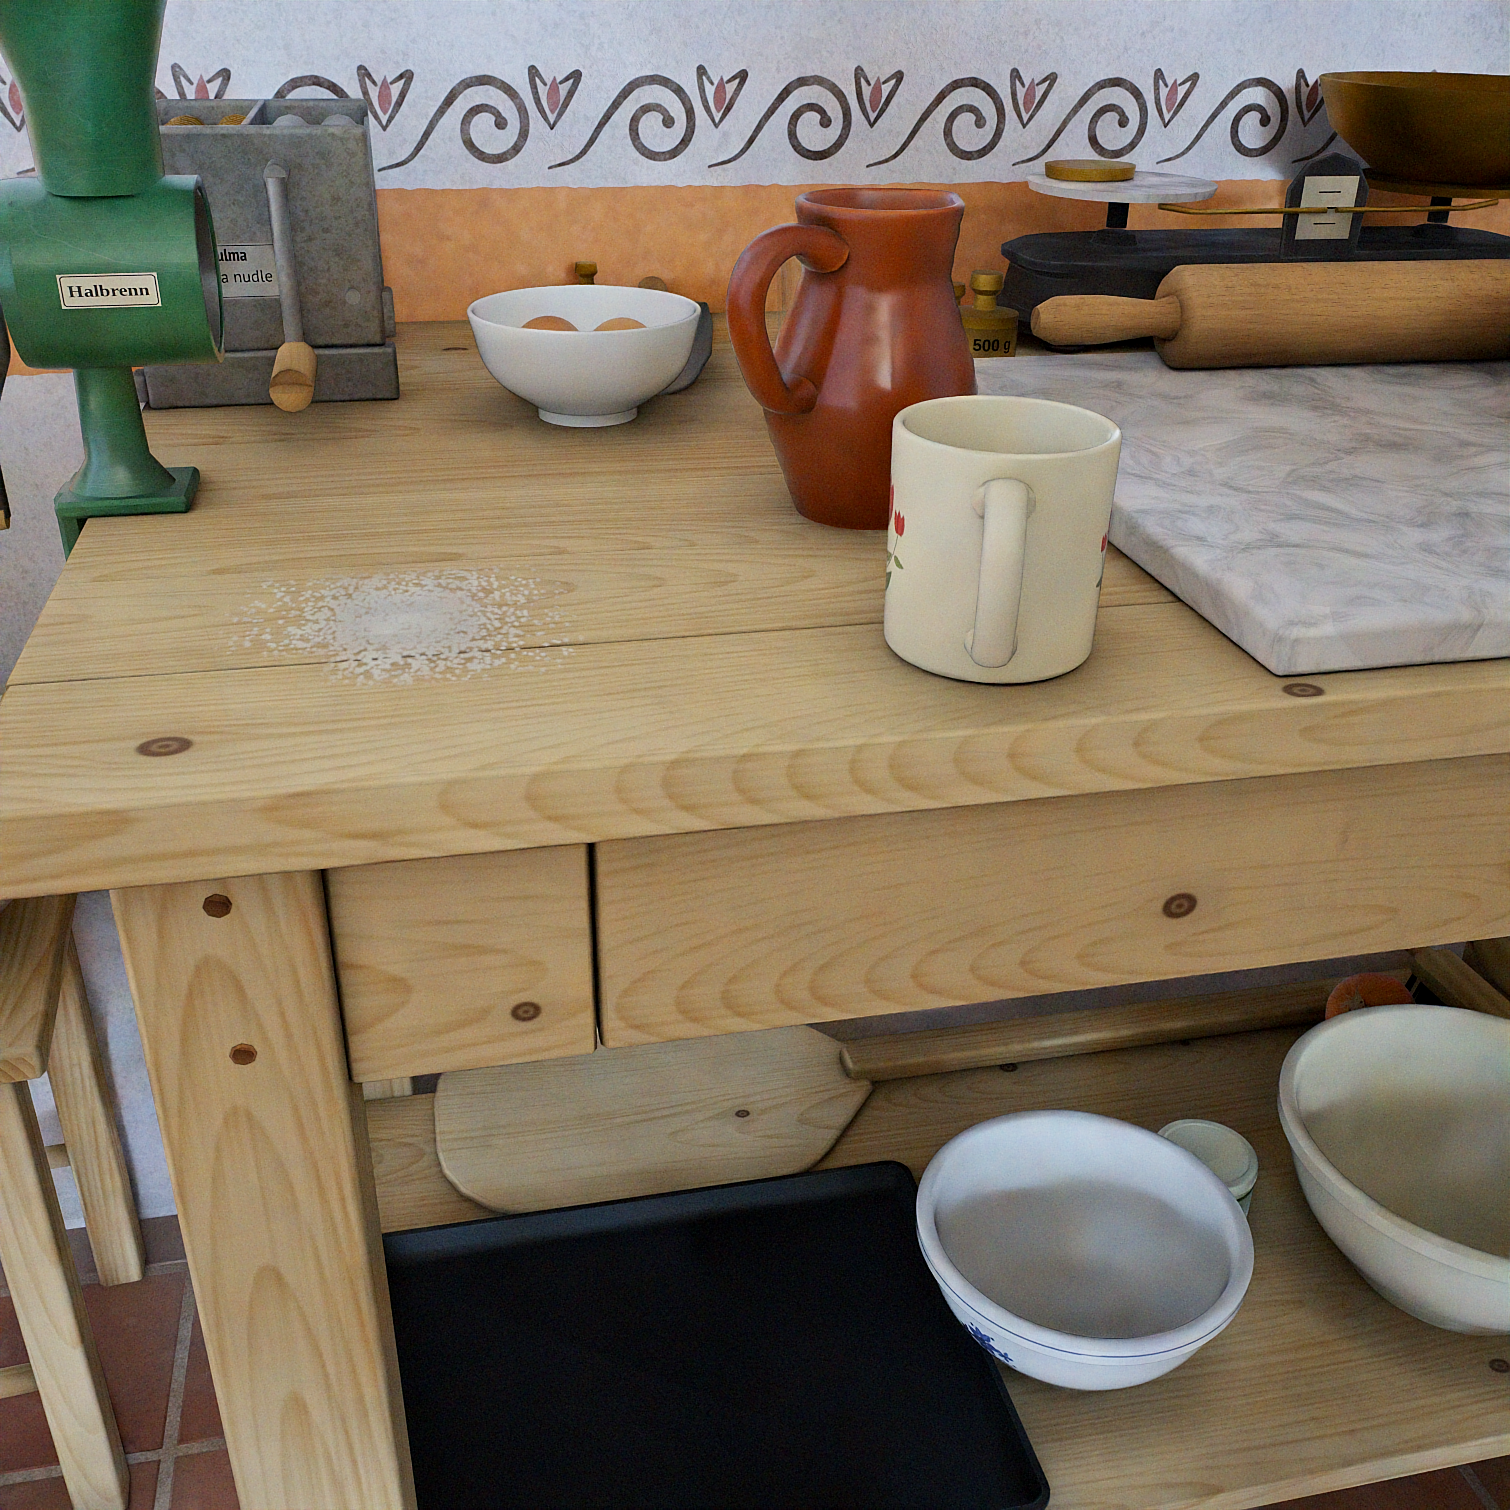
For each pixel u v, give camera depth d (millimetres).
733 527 709
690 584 644
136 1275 1328
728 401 910
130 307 655
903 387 666
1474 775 646
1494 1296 972
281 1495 672
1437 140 1010
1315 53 1150
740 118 1082
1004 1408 984
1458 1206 1163
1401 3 1147
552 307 906
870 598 634
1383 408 844
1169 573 641
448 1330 1052
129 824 475
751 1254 1119
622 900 581
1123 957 650
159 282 652
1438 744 576
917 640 562
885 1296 1086
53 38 610
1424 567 621
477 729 521
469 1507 932
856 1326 1061
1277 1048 1345
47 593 1127
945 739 527
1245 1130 1249
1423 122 1006
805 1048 1319
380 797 490
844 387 667
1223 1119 1261
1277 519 671
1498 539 653
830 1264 1111
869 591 641
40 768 491
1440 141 1009
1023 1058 1315
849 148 1107
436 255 1078
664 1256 1116
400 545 680
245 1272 611
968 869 611
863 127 1103
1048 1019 1376
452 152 1051
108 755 499
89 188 643
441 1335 1048
